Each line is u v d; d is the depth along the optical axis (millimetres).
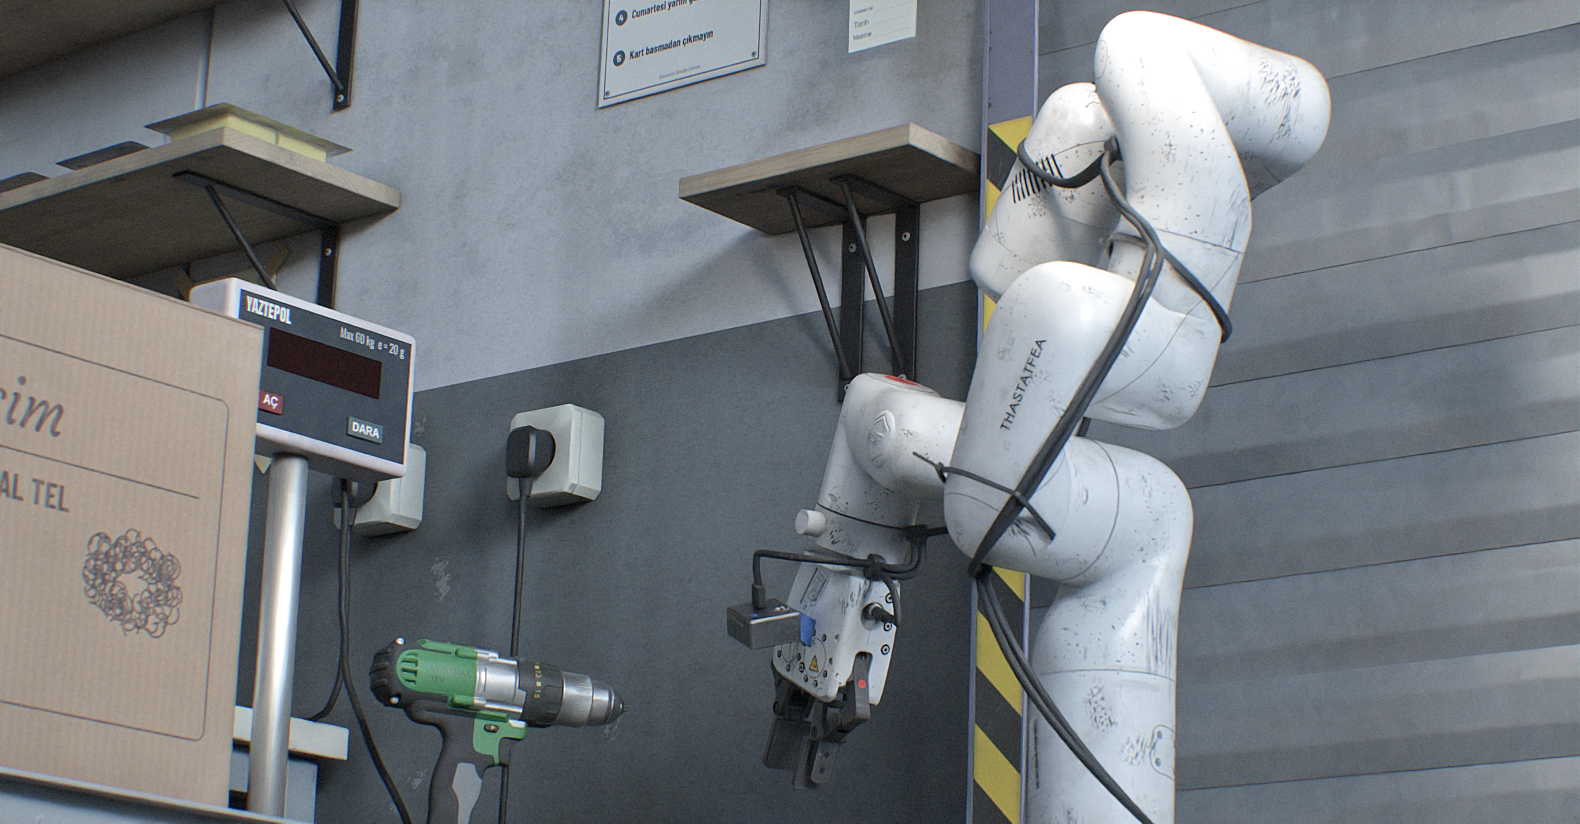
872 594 2459
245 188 3323
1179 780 2540
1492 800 2358
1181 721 2546
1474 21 2539
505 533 3166
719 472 3005
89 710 2084
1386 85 2579
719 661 2954
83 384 2119
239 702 3362
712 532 2994
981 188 2770
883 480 2393
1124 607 2133
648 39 3187
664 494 3043
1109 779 2025
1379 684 2444
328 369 2821
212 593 2178
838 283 2964
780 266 3014
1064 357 2092
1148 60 2157
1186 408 2166
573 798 3031
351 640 3273
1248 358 2596
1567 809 2318
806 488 2934
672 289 3096
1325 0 2636
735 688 2934
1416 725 2413
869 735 2825
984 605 2112
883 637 2467
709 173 2915
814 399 2951
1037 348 2102
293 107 3522
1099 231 2316
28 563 2063
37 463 2081
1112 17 2772
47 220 3445
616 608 3050
